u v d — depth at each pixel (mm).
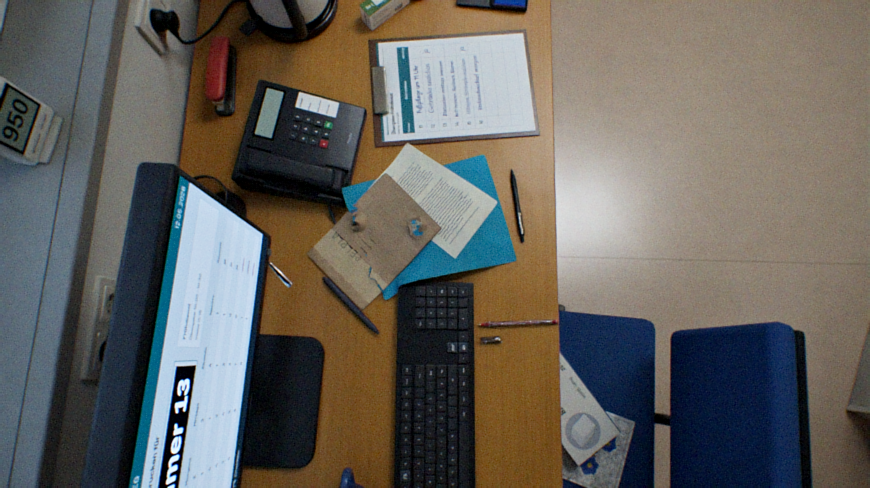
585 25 1848
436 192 933
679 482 979
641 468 1111
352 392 876
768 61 1826
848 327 1643
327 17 991
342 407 871
